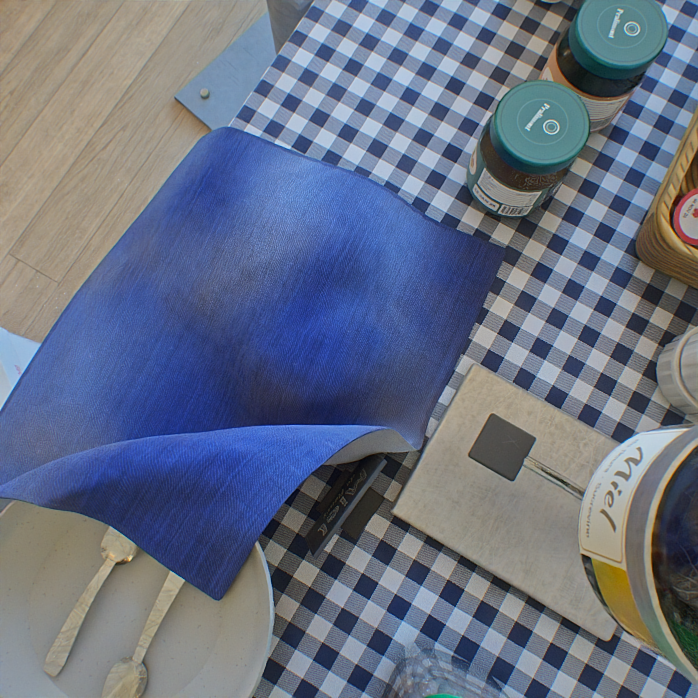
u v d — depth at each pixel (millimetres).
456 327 518
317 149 551
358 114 557
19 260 1315
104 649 378
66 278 1306
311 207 497
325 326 479
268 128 556
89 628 380
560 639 473
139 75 1394
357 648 473
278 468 377
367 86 562
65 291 1301
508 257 531
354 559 486
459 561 484
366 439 456
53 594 384
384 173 546
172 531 378
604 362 513
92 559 388
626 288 524
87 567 387
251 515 366
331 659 472
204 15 1421
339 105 559
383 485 496
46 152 1361
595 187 542
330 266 487
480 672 469
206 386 509
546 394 508
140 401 509
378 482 496
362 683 469
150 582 385
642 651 471
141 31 1415
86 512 377
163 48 1406
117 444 390
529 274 528
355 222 496
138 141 1363
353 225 495
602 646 472
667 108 555
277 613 479
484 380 497
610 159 547
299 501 494
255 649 363
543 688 467
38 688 371
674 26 571
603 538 266
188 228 532
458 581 482
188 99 1367
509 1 577
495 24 573
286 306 484
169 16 1421
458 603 479
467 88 561
